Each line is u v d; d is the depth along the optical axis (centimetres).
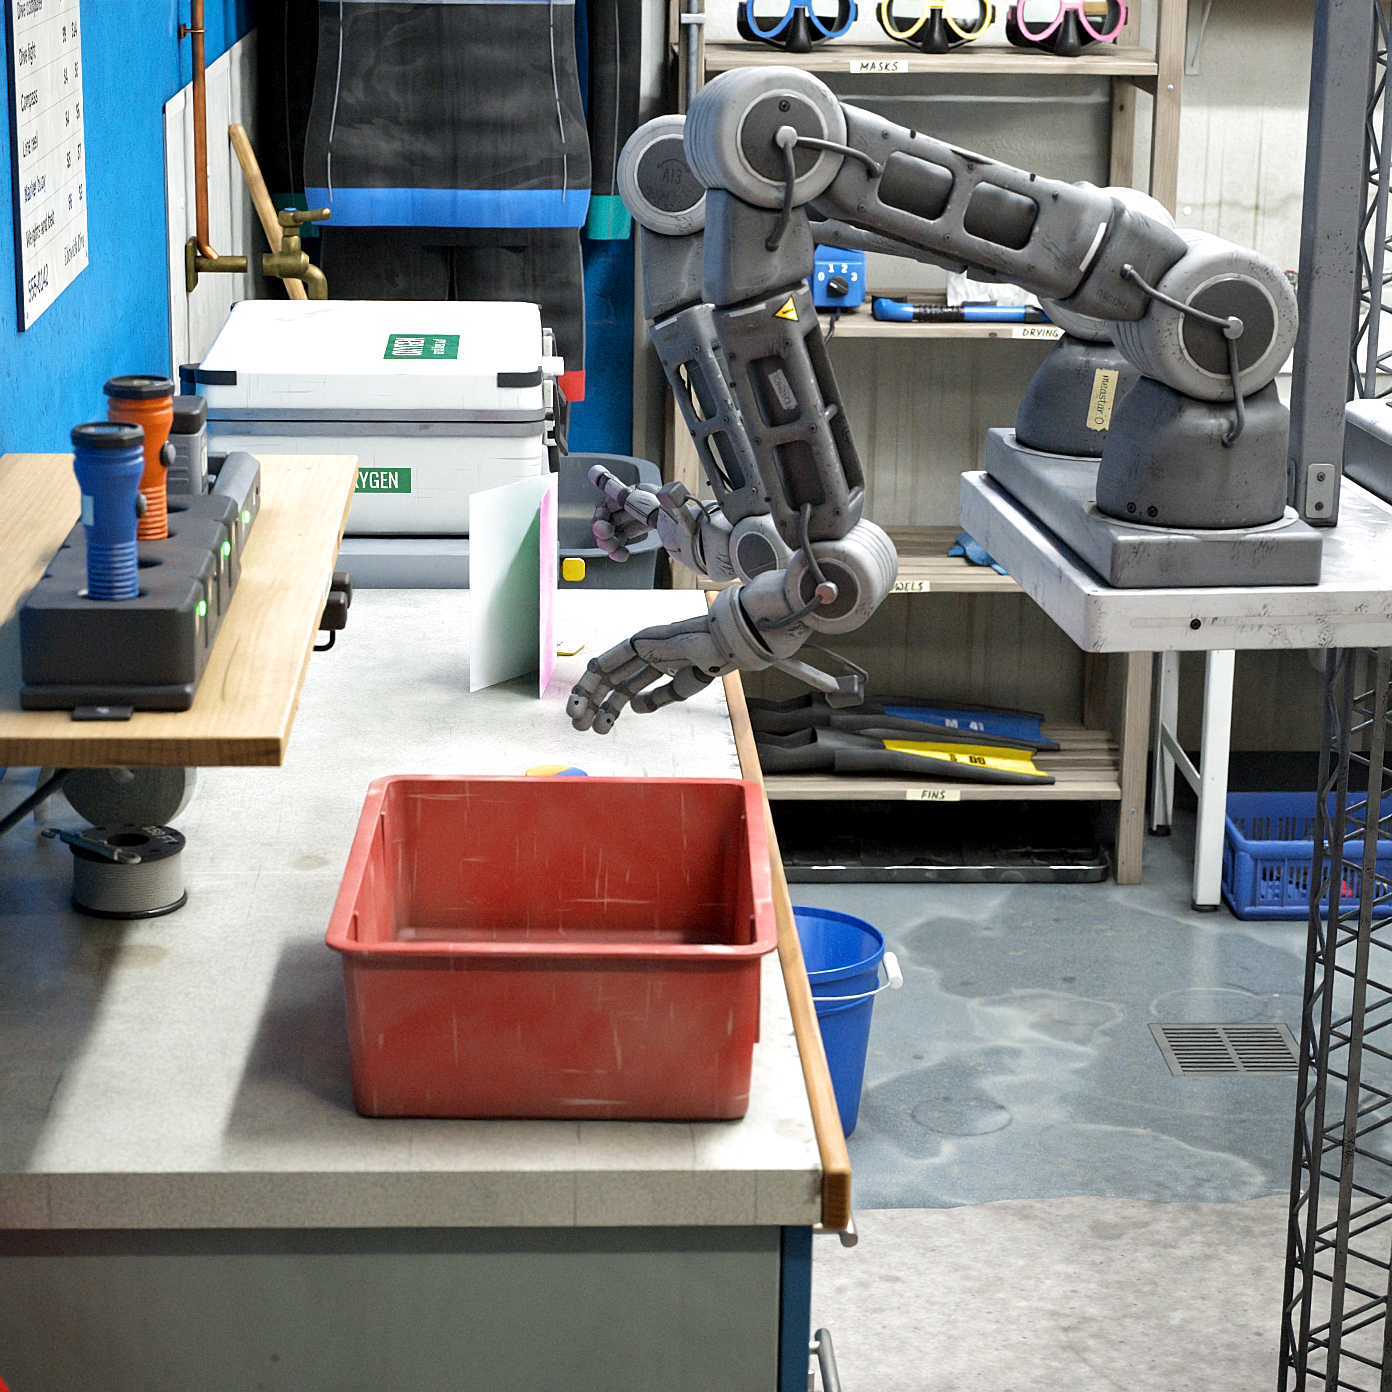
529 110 472.2
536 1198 193.0
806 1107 202.1
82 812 252.6
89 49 319.1
